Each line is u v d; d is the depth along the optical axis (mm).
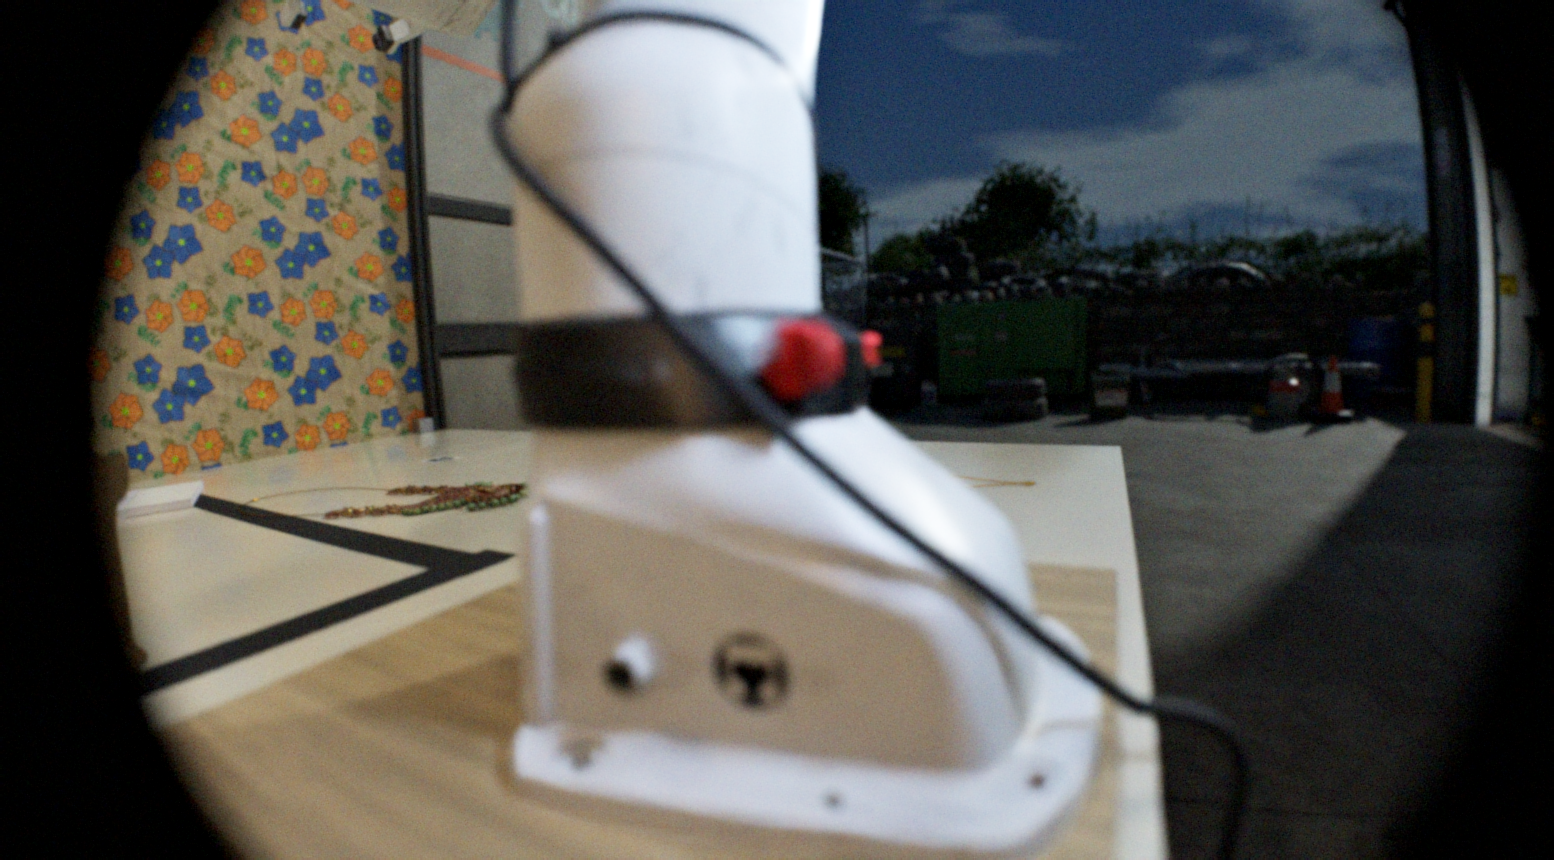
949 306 7651
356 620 329
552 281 196
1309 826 947
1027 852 149
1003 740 174
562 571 192
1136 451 4293
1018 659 186
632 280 173
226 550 456
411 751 200
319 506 605
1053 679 218
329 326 1046
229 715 211
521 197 202
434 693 238
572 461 196
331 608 345
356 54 1049
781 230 207
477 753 200
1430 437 4154
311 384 1020
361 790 178
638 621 187
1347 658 1462
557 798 174
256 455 938
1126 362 7560
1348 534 2355
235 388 906
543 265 197
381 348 1138
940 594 168
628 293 189
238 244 898
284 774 181
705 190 189
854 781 172
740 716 183
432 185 1349
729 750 185
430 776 187
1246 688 1399
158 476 798
